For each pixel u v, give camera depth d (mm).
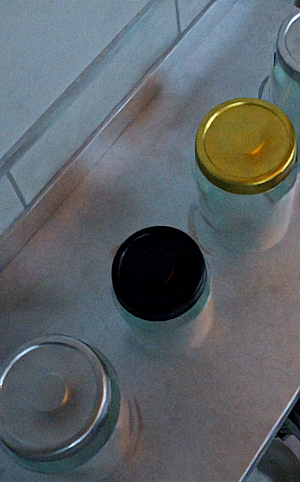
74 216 703
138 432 614
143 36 695
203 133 608
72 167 693
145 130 745
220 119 615
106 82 679
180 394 627
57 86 623
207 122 612
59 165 681
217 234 663
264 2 818
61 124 650
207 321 623
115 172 724
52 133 645
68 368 523
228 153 600
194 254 585
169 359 641
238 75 774
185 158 730
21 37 553
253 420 617
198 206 659
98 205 708
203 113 753
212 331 652
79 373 522
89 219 701
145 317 570
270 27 802
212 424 616
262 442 610
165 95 764
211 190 714
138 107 744
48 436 503
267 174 590
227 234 653
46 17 566
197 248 587
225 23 805
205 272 589
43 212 688
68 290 670
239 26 803
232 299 665
